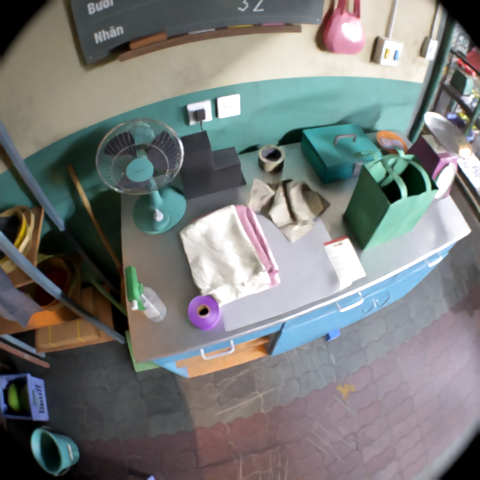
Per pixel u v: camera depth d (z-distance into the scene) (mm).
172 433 1224
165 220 899
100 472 1033
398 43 765
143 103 812
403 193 674
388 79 976
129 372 1396
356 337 1486
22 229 733
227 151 946
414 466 988
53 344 1290
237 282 784
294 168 1062
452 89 1798
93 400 1283
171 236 910
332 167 949
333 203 972
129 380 1371
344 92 1005
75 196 1002
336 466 1091
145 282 826
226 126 1009
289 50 800
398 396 1265
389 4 647
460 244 1786
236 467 1127
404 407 1221
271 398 1334
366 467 1058
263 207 962
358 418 1232
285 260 859
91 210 1026
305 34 754
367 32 764
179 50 702
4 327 989
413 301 1573
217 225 885
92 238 1244
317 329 1151
